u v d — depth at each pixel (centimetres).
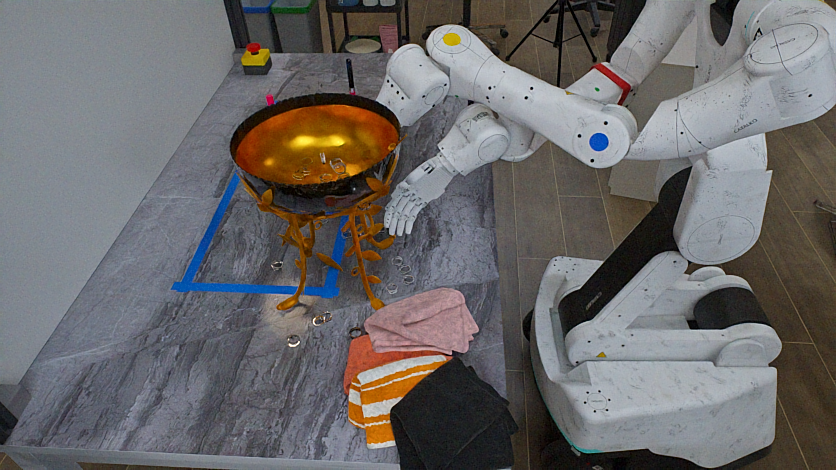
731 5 94.7
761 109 76.0
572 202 246.3
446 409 80.2
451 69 95.4
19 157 90.1
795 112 75.2
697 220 110.9
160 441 82.6
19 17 89.6
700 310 147.5
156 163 131.5
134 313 101.2
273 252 111.9
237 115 152.6
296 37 311.1
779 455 159.6
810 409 169.8
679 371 137.2
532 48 363.6
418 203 111.7
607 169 263.4
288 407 86.1
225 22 169.0
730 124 78.8
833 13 74.6
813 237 225.1
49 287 97.4
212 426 84.2
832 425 165.8
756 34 82.0
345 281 105.4
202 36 154.0
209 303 102.4
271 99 134.4
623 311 134.6
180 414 85.8
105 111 112.0
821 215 234.7
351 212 87.7
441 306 94.7
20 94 90.1
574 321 141.7
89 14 106.6
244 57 167.2
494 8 416.7
